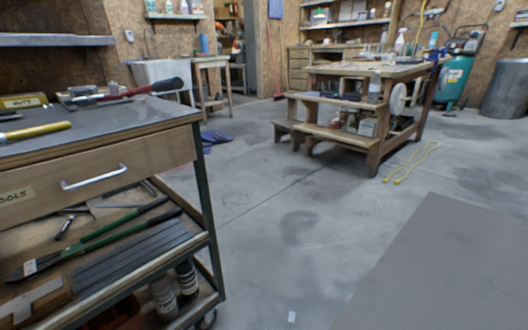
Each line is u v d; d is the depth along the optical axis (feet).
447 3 11.049
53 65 2.591
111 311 2.841
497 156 7.171
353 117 7.391
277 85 16.105
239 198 5.860
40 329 1.734
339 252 4.239
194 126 2.030
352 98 5.494
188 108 2.080
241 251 4.369
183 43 11.192
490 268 3.844
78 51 2.686
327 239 4.527
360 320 3.205
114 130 1.616
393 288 3.585
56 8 2.486
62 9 2.515
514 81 9.386
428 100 7.697
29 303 1.843
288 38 15.467
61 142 1.449
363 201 5.515
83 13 2.624
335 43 13.966
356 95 5.423
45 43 2.252
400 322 3.169
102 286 2.026
